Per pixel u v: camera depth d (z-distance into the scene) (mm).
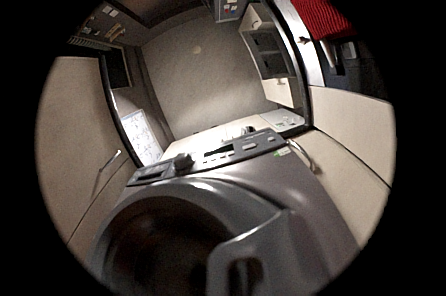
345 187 122
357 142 127
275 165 219
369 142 79
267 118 1414
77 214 91
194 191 172
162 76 1642
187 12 843
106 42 523
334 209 72
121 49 889
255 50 805
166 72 1614
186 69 1612
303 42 183
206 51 1466
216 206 136
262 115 1570
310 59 212
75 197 111
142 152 1285
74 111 154
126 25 516
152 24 857
